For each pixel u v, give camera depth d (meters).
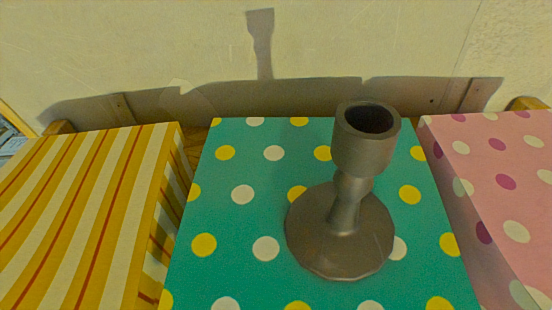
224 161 0.266
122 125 0.442
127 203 0.235
